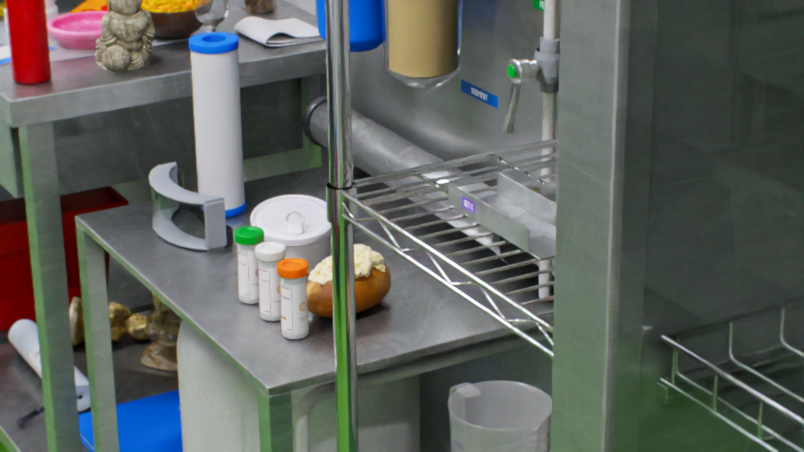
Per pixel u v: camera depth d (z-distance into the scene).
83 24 2.824
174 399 3.090
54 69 2.653
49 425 2.772
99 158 2.724
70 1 3.005
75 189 2.721
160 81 2.622
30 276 3.480
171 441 2.954
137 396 3.136
